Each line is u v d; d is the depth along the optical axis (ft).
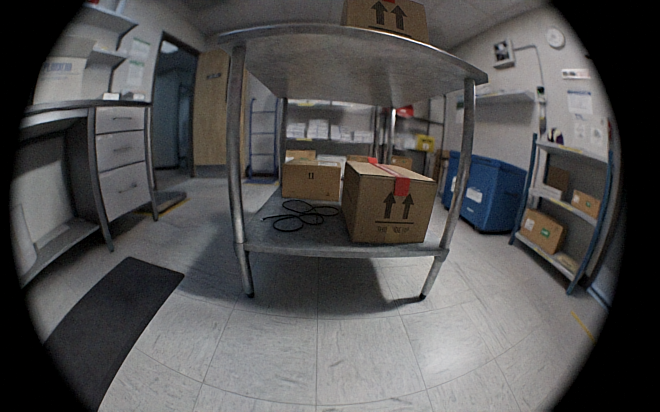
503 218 3.661
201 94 6.954
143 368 0.773
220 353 1.291
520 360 0.736
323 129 6.881
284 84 2.520
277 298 2.142
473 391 0.735
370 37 1.065
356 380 1.173
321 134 6.946
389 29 1.344
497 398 0.509
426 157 8.437
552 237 1.911
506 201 3.489
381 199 1.796
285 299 2.140
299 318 1.878
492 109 4.562
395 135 7.491
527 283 1.857
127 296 1.453
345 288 2.386
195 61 6.381
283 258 2.967
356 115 7.891
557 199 1.832
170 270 2.225
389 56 1.303
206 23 4.979
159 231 3.241
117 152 2.165
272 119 7.975
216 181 7.796
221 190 6.455
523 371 0.581
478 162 3.976
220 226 3.815
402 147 6.919
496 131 4.603
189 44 5.223
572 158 1.416
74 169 1.626
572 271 1.136
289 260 2.929
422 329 1.650
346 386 1.120
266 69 1.838
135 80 3.291
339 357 1.421
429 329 1.631
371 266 2.862
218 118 7.383
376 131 8.114
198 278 2.236
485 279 2.275
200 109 7.214
